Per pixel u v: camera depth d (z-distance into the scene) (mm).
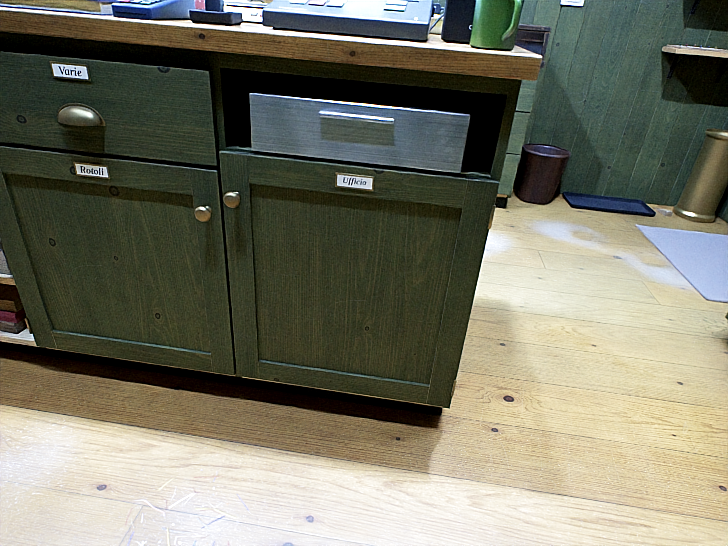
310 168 936
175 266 1102
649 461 1215
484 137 1072
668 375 1525
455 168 901
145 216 1048
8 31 877
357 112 875
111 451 1125
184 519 993
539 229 2521
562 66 2715
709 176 2683
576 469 1177
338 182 939
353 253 1023
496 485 1120
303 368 1191
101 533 955
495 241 2344
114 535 953
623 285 2039
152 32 842
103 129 954
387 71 850
